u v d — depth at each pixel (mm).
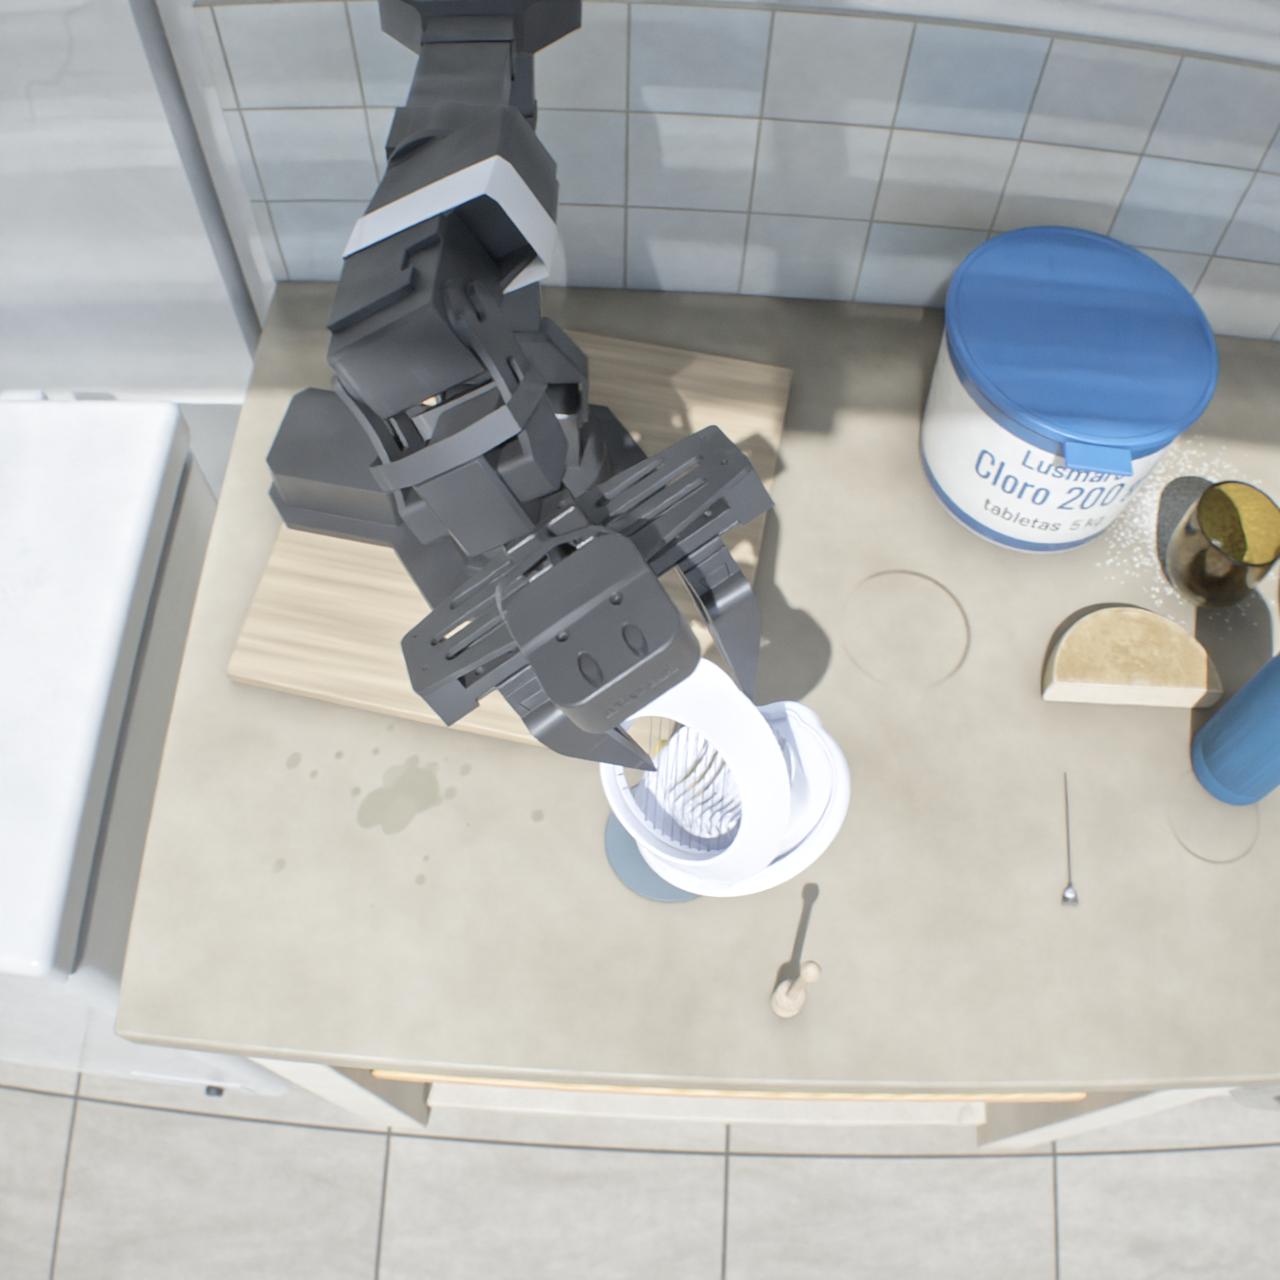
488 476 412
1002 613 942
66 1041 1258
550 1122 1610
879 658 923
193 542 1147
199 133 938
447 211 421
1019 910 838
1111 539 974
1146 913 836
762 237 1016
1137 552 969
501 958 820
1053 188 941
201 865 844
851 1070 789
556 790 874
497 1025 800
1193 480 1002
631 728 880
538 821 864
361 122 919
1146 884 846
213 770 876
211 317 1143
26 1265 1493
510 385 413
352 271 429
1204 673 890
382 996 807
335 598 924
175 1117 1596
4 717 945
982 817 868
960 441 903
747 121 906
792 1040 798
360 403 426
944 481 958
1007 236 892
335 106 904
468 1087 1582
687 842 574
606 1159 1589
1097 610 944
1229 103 843
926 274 1042
